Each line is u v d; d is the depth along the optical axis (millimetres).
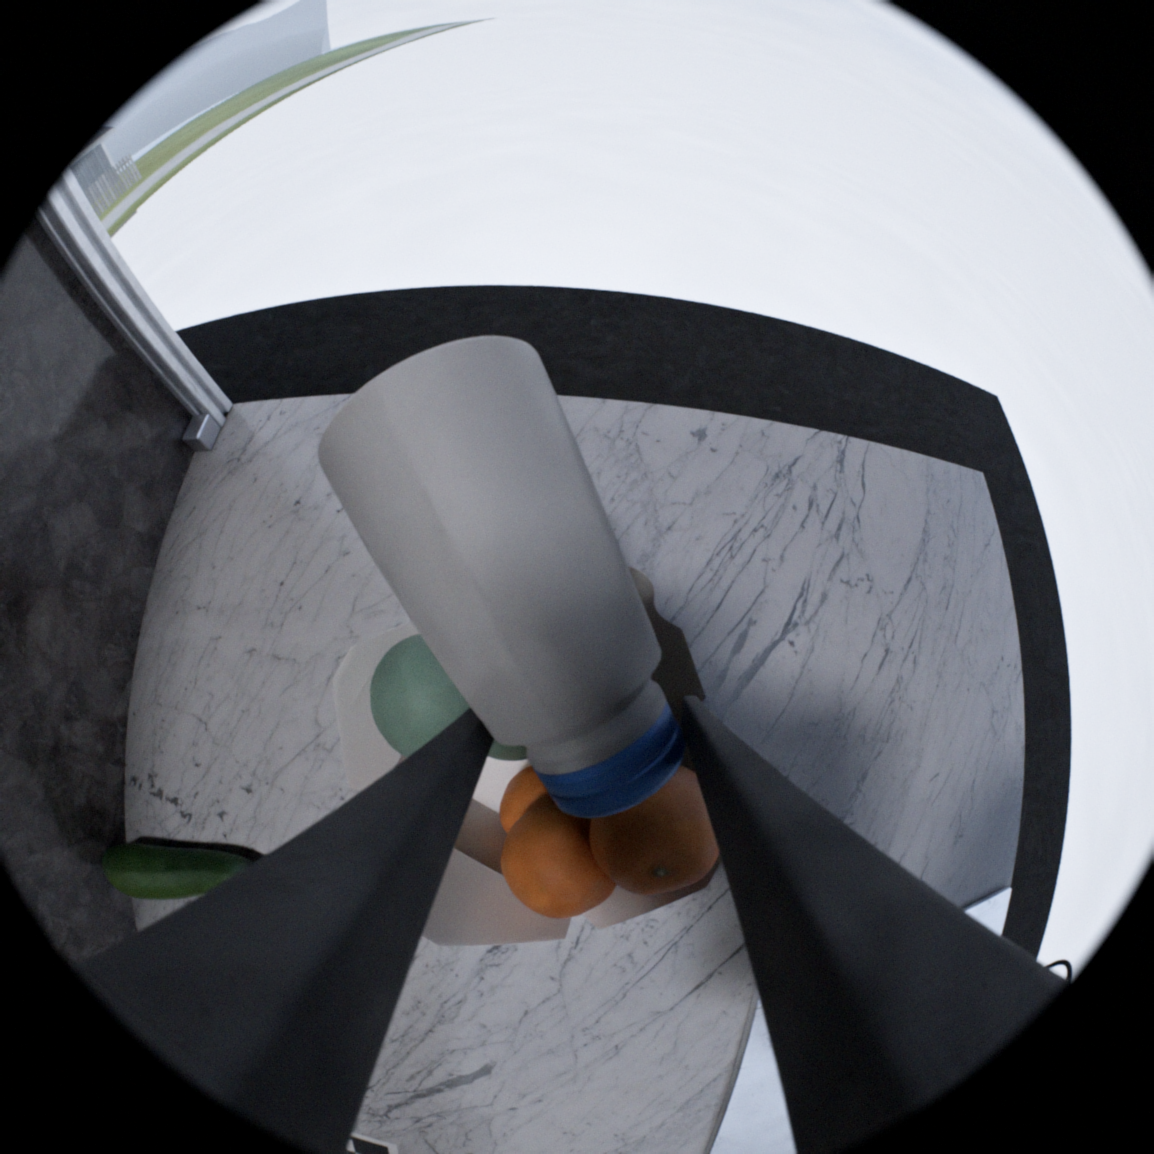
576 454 101
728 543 343
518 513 86
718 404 1330
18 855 96
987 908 222
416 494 83
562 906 166
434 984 225
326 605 315
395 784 68
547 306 1452
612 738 96
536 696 89
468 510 84
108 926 159
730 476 363
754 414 1325
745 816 63
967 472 386
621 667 93
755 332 1461
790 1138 141
